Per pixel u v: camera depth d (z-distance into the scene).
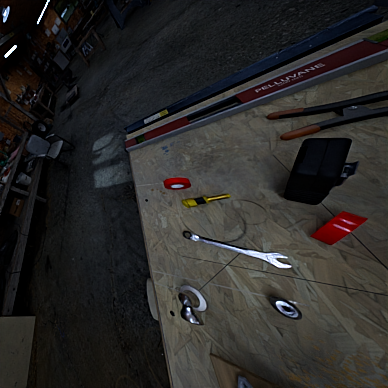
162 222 0.457
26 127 4.688
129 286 1.133
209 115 0.467
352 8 0.888
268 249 0.294
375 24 0.338
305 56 0.377
